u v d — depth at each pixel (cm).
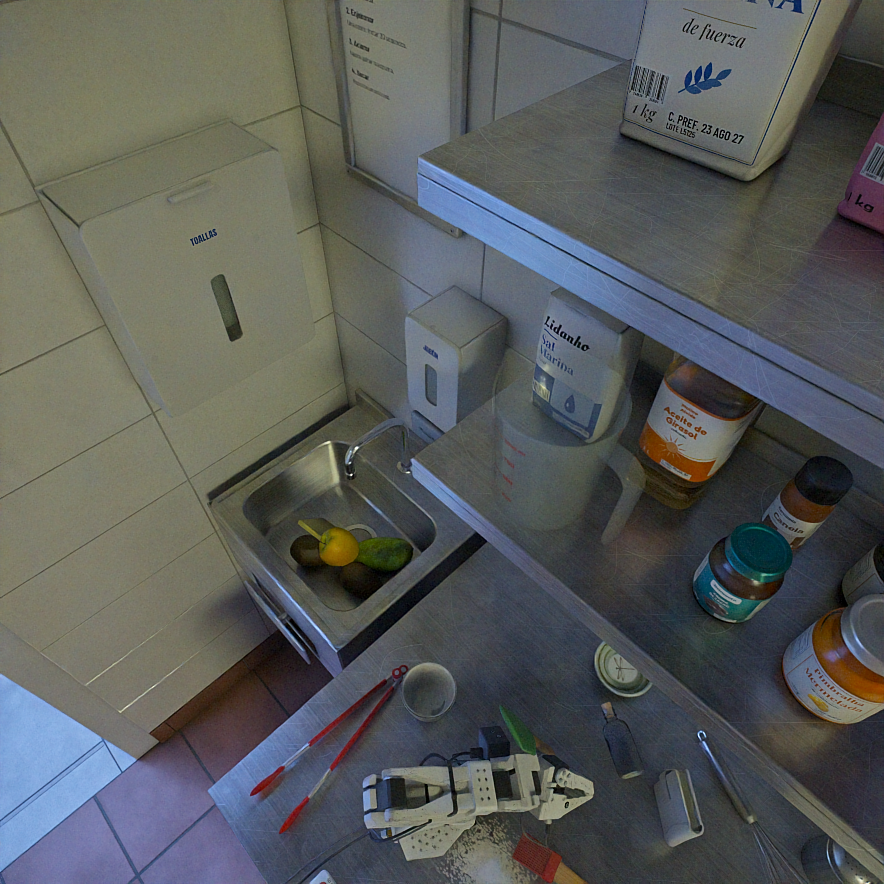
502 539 62.3
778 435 65.4
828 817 47.4
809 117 44.3
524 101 65.8
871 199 34.1
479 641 103.9
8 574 106.8
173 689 165.2
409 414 127.4
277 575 114.3
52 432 97.4
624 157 40.4
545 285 78.4
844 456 61.1
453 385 88.6
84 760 174.1
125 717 158.2
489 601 108.4
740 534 51.8
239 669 184.2
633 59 38.9
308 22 84.0
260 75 88.7
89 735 178.1
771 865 84.4
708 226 35.4
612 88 47.3
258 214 86.7
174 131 84.7
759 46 33.4
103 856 159.9
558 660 102.0
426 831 85.4
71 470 103.9
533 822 87.5
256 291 94.1
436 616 106.7
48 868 158.2
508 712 74.0
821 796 47.3
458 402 90.8
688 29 35.3
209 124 87.5
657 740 94.3
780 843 86.0
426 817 70.7
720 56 34.9
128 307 80.9
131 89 78.2
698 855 85.1
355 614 109.7
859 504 62.2
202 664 168.4
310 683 187.6
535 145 41.4
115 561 123.1
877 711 47.6
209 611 156.4
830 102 45.8
